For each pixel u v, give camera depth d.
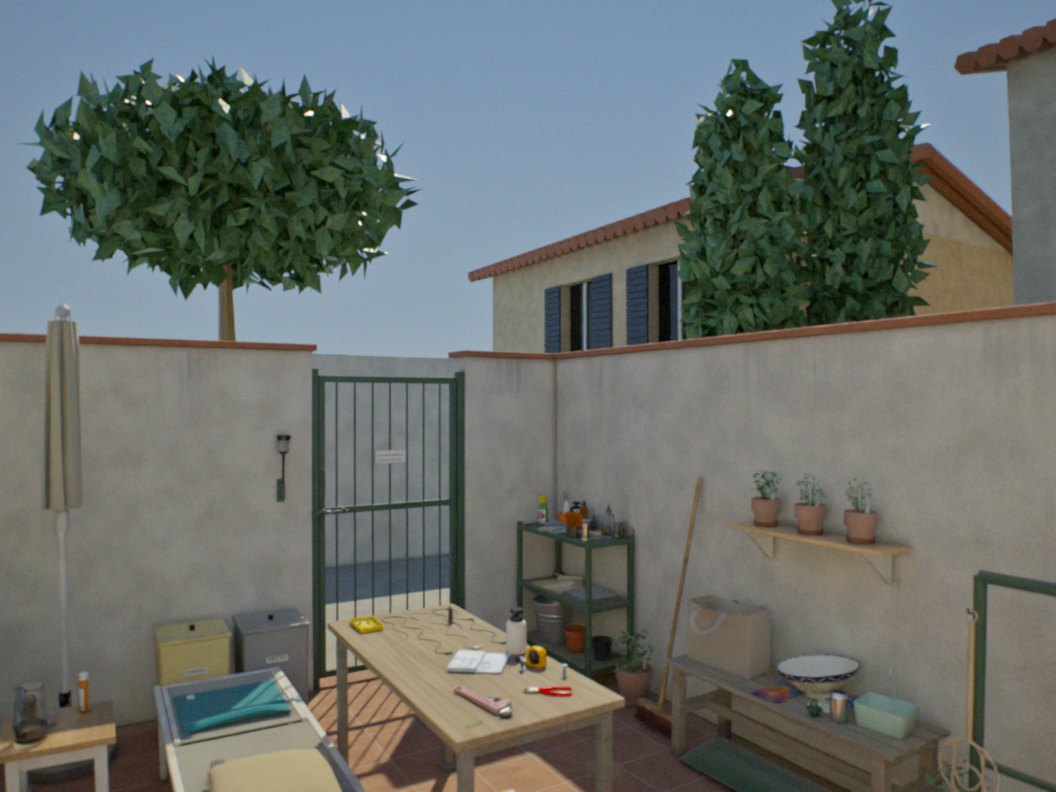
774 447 3.478
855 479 2.991
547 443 5.093
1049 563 2.436
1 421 3.461
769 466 3.503
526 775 3.269
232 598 4.012
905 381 2.905
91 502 3.661
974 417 2.666
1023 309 2.493
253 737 2.942
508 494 4.929
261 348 4.085
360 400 7.659
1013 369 2.547
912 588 2.869
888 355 2.970
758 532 3.301
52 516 3.570
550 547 5.098
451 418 4.750
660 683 4.163
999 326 2.589
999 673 2.570
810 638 3.286
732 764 3.203
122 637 3.724
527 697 2.320
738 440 3.675
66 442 3.285
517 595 4.886
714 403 3.820
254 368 4.089
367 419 7.696
